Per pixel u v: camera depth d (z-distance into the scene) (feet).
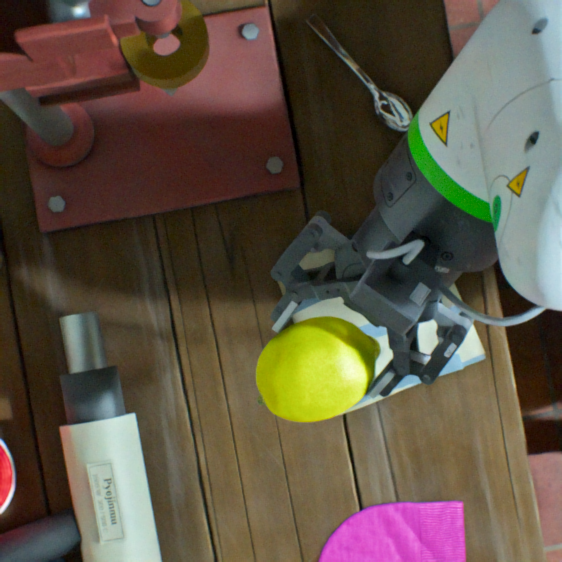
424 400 4.393
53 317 4.381
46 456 4.366
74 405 4.194
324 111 4.418
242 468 4.376
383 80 4.424
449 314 3.406
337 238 3.400
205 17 4.377
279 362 3.536
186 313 4.389
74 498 4.202
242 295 4.394
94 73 3.276
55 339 4.379
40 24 2.863
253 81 4.371
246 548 4.368
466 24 7.283
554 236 2.514
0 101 4.400
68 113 4.239
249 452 4.378
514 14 2.849
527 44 2.777
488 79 2.819
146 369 4.381
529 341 7.235
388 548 4.368
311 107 4.417
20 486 4.362
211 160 4.360
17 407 4.370
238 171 4.360
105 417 4.185
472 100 2.896
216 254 4.397
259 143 4.365
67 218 4.346
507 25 2.844
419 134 3.054
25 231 4.388
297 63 4.421
